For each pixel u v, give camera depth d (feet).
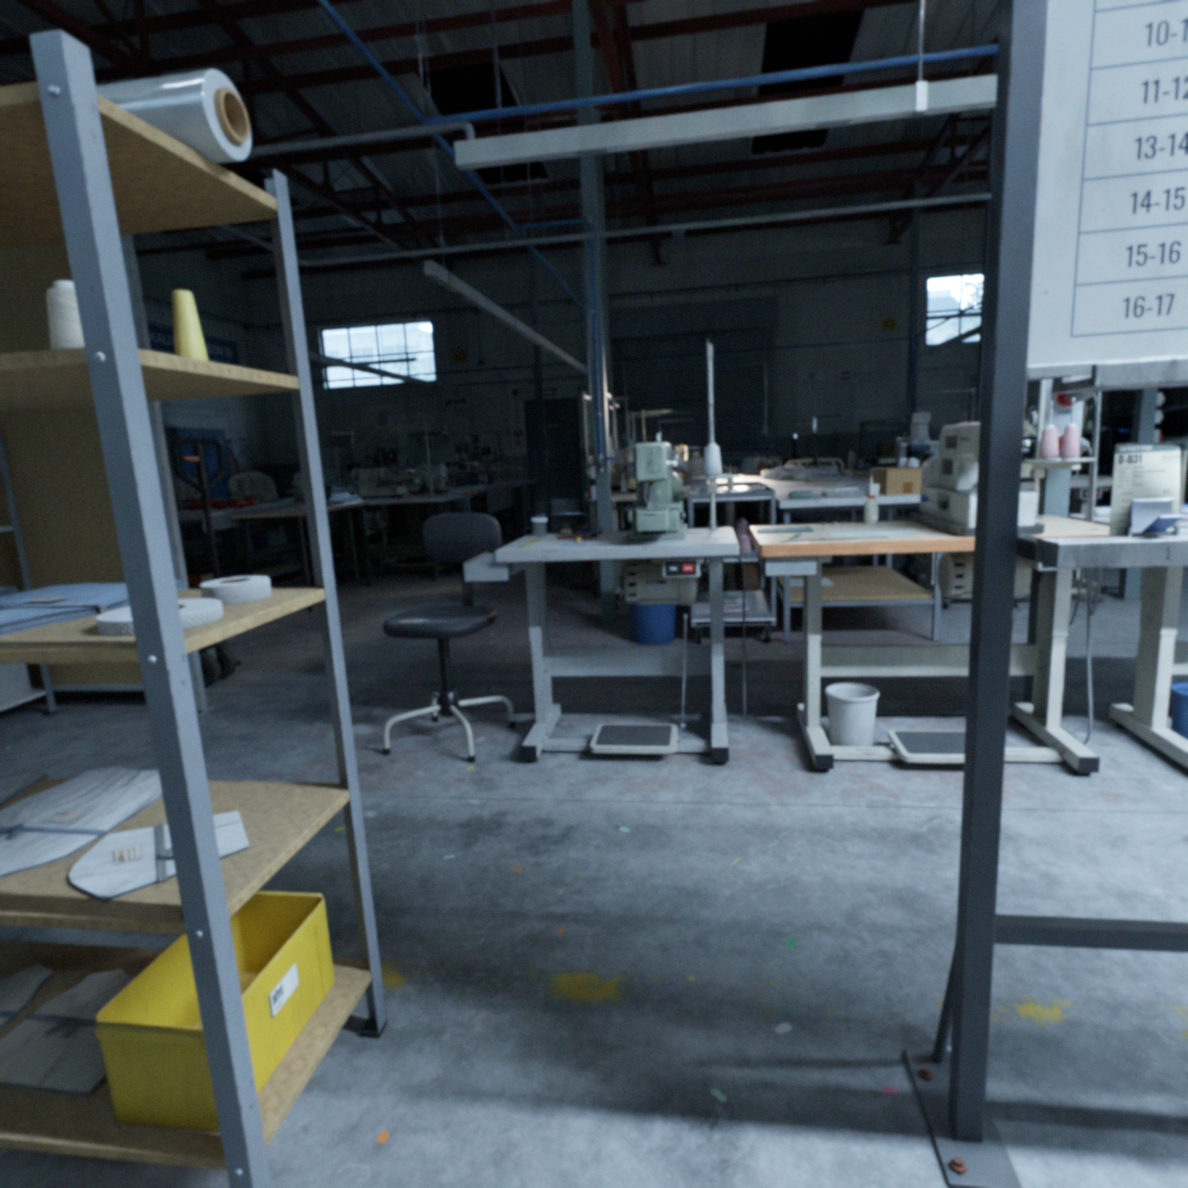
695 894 5.963
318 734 10.019
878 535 7.753
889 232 40.424
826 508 12.785
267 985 3.790
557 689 11.405
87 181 2.569
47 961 4.827
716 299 42.428
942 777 7.779
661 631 13.661
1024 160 2.869
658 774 8.214
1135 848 6.287
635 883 6.159
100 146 2.627
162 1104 3.516
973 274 40.520
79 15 23.749
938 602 12.808
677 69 27.480
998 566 3.172
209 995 3.179
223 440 41.245
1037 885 5.846
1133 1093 3.984
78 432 10.687
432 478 21.968
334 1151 3.891
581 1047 4.485
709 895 5.940
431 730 9.941
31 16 23.803
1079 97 2.825
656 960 5.215
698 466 19.682
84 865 3.607
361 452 47.293
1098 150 2.849
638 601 8.953
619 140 7.838
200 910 3.099
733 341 42.681
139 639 2.887
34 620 3.442
